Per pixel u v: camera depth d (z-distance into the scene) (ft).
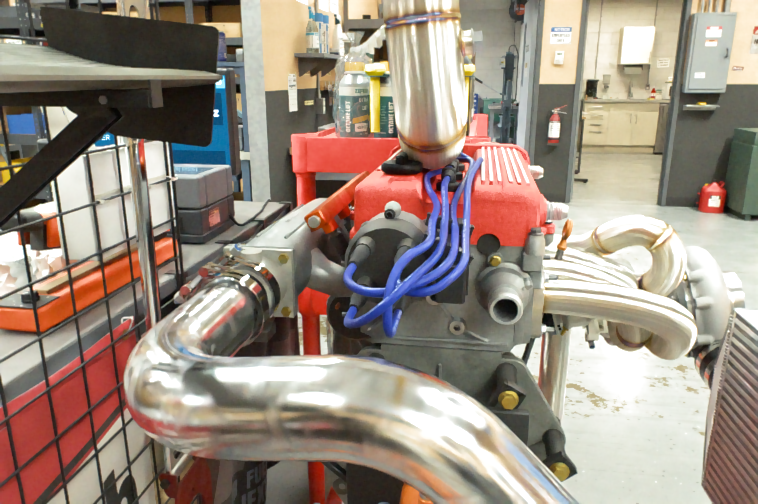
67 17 2.476
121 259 3.835
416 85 2.254
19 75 1.368
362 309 2.576
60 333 3.097
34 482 2.717
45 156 1.964
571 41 19.534
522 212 2.324
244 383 1.402
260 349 5.355
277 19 10.474
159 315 3.241
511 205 2.324
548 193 20.980
